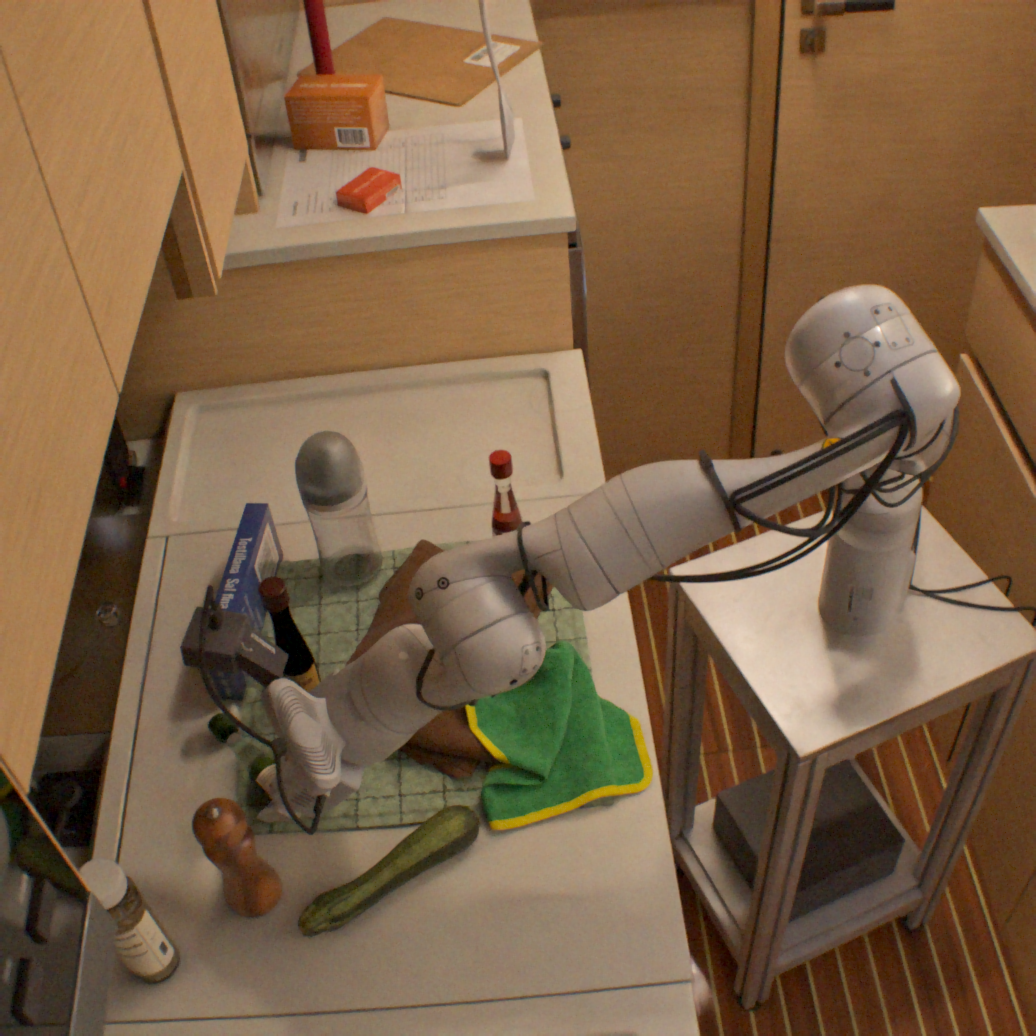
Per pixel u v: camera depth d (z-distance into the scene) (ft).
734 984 5.978
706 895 5.872
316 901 3.114
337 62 5.490
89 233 2.536
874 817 5.694
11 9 2.135
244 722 3.654
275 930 3.171
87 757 3.800
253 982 3.065
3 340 2.028
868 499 4.048
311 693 3.287
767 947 5.310
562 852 3.289
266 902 3.172
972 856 6.363
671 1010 2.942
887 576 4.270
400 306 4.647
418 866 3.202
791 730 4.235
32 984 1.798
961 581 4.652
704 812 6.168
